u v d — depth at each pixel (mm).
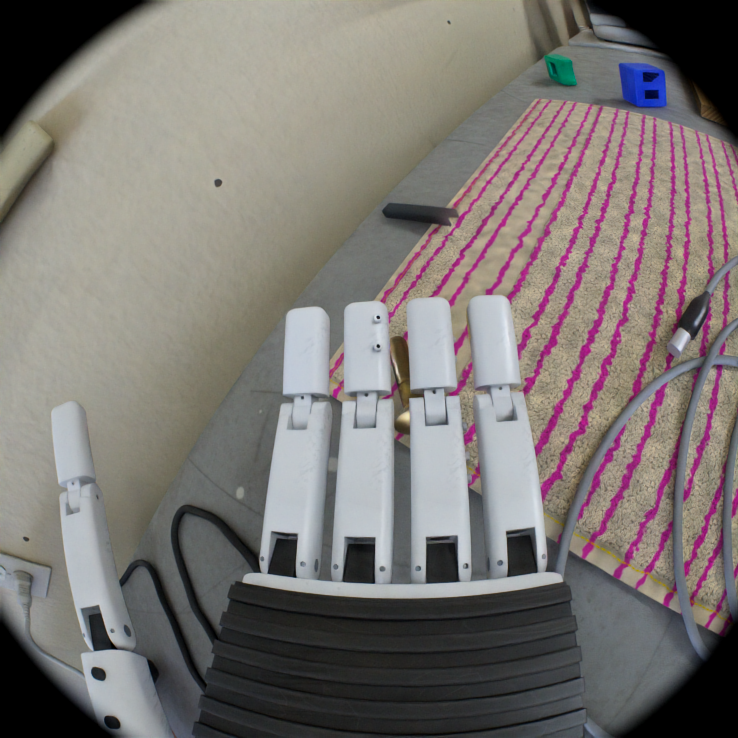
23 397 161
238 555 179
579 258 156
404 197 258
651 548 86
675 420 101
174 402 275
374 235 251
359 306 102
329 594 60
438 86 305
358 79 241
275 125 222
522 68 384
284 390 102
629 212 150
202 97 168
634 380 119
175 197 200
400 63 256
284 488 86
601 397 124
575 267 156
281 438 94
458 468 82
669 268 125
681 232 126
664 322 119
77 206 146
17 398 156
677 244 126
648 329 123
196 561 192
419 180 262
